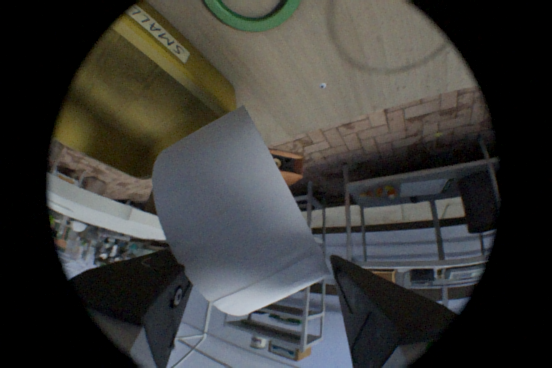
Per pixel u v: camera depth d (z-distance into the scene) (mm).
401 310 55
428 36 131
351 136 1465
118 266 58
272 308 1916
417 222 1840
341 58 165
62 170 2756
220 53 172
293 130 259
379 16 128
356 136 1460
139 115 255
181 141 92
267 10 136
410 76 169
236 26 142
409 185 1540
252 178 69
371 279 77
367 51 155
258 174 69
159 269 62
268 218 68
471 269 1006
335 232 2276
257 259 70
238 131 78
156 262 66
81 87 207
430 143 1411
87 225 2680
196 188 71
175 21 145
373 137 1447
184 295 71
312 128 252
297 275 78
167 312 57
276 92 207
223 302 76
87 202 134
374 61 162
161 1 128
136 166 306
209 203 69
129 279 52
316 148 1650
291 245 70
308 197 2112
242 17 139
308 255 73
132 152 301
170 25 141
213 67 177
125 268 58
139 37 103
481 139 1192
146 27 117
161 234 211
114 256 3480
